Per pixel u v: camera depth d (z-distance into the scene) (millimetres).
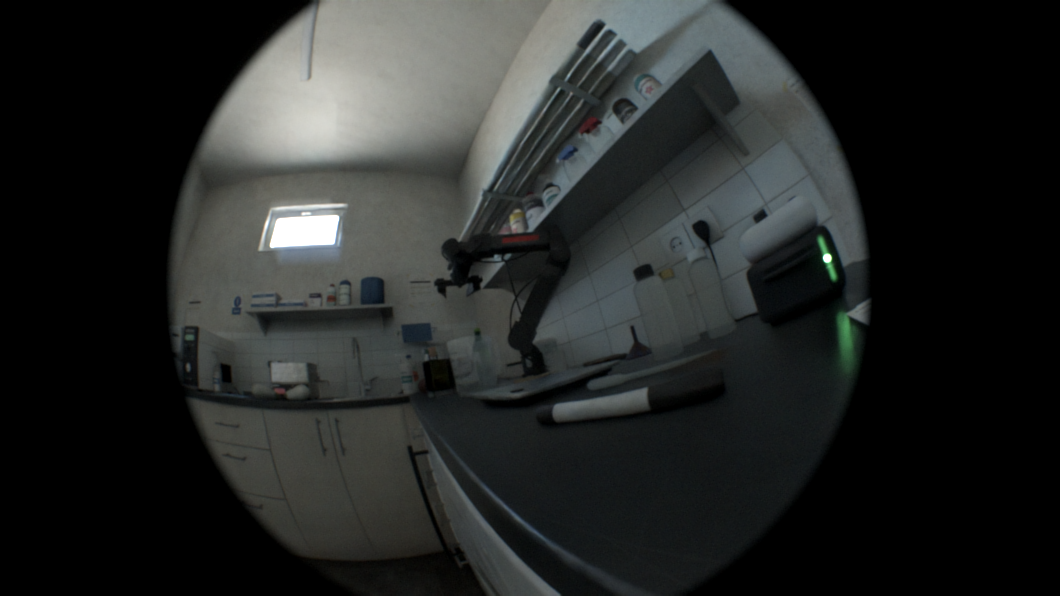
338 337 1321
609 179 572
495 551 92
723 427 61
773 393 59
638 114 379
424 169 2108
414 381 1260
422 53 1032
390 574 417
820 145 148
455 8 765
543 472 83
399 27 780
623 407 128
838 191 141
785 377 62
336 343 1300
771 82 192
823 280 99
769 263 162
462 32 957
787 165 242
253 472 375
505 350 1461
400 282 1687
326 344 1261
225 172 908
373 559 490
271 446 505
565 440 119
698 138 429
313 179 1570
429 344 1613
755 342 153
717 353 192
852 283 77
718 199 420
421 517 699
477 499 85
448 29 909
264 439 498
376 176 1901
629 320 686
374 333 1457
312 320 1267
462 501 154
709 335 368
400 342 1522
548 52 912
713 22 224
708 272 465
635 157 498
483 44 1082
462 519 185
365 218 1719
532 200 889
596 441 104
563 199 628
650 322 620
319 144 1365
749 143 312
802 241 121
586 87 633
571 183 585
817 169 177
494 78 1378
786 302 143
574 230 806
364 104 1242
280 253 1260
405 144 1758
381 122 1460
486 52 1150
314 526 419
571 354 923
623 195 651
